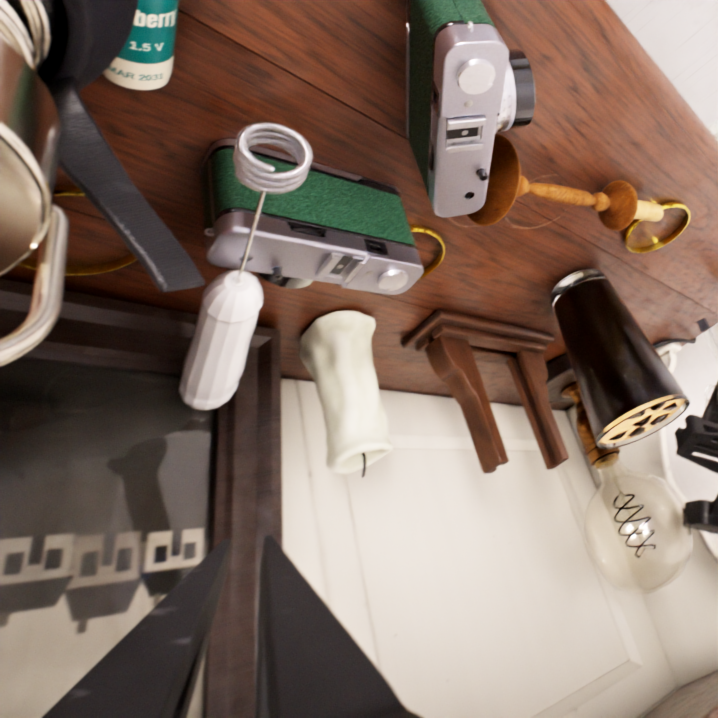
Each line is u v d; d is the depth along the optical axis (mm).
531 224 492
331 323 470
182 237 361
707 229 620
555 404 845
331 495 485
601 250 568
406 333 545
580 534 734
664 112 449
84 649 297
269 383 430
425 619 492
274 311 448
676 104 455
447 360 527
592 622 651
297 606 119
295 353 500
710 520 657
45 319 94
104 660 100
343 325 473
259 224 295
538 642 573
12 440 312
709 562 713
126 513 338
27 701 273
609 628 667
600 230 540
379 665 435
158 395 381
